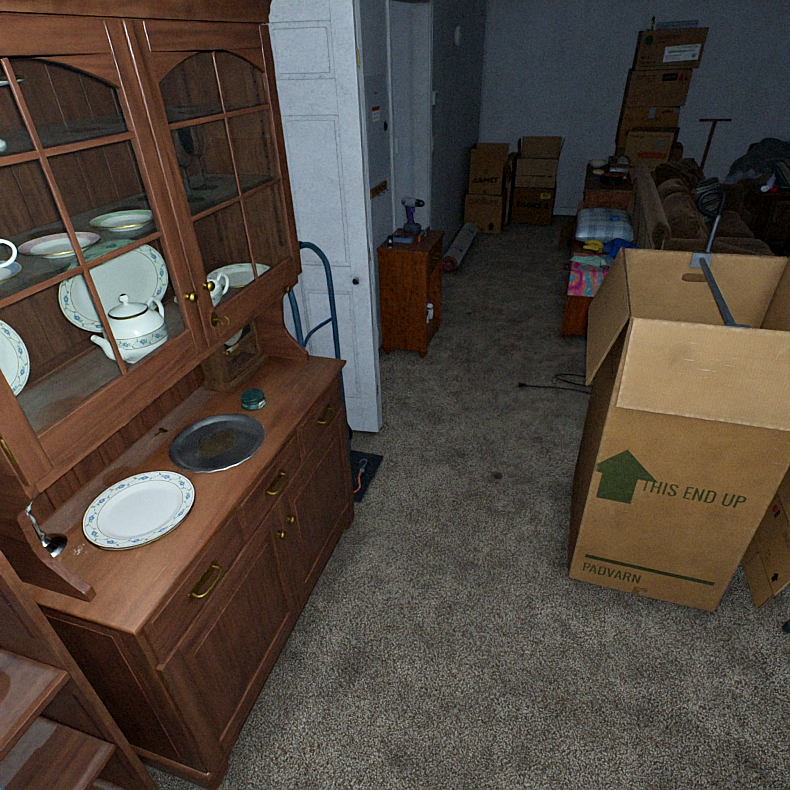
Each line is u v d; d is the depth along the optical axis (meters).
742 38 5.158
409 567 2.209
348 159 2.166
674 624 1.958
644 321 1.471
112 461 1.523
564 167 6.216
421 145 4.287
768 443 1.562
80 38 0.906
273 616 1.732
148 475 1.427
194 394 1.805
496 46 5.789
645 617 1.992
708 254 1.875
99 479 1.460
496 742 1.653
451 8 4.360
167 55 1.094
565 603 2.043
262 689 1.816
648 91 5.208
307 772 1.606
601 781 1.559
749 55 5.208
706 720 1.689
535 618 1.995
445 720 1.708
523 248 5.522
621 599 2.052
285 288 1.719
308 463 1.816
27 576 1.160
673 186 3.982
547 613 2.012
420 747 1.652
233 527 1.403
